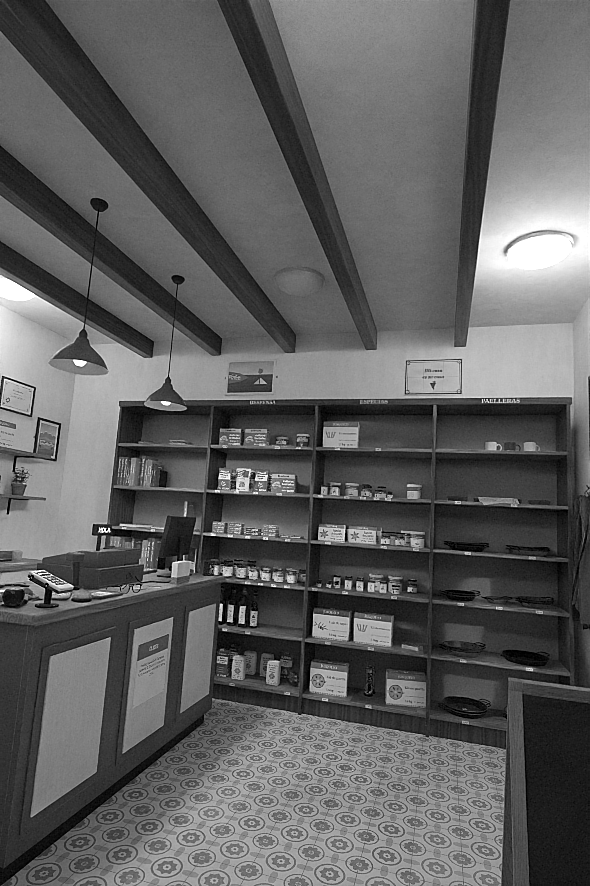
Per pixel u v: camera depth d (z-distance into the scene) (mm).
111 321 4231
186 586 2993
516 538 3715
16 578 3835
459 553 3496
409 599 3541
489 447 3752
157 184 2291
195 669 3140
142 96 1997
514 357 3922
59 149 2322
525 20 1610
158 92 1973
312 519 3834
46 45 1649
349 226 2781
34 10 1599
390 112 2000
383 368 4196
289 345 4268
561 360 3825
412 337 4168
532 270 3122
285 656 3995
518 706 1629
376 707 3495
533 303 3565
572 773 1531
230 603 3990
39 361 4602
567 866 1449
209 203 2654
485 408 3696
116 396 4883
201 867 1993
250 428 4431
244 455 4408
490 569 3733
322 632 3742
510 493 3772
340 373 4293
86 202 2712
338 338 4345
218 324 4319
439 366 4063
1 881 1833
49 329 4700
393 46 1724
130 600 2456
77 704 2121
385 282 3393
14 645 1918
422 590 3841
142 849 2078
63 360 2637
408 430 4050
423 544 3662
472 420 3925
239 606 3966
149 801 2426
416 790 2682
